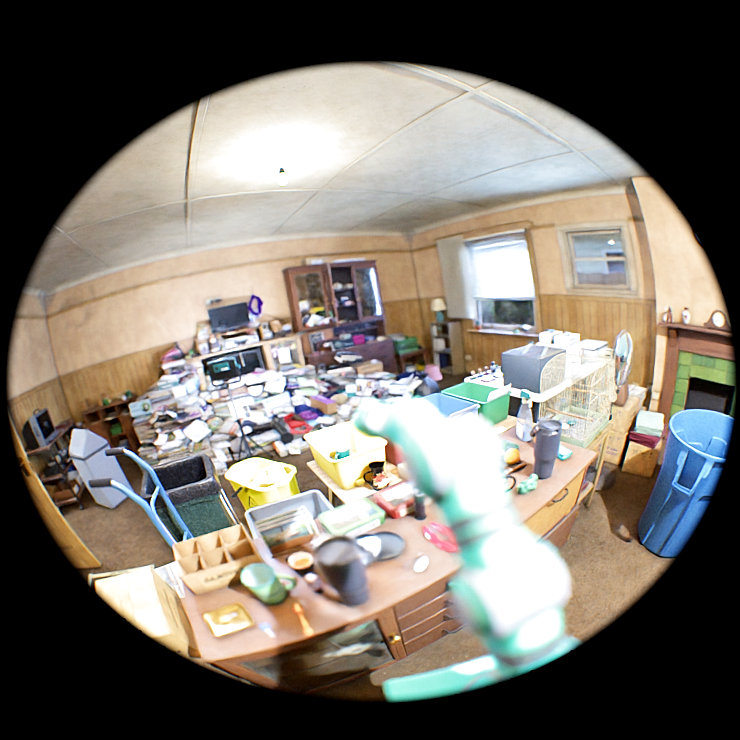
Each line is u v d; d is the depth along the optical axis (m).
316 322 4.417
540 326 3.630
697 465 0.785
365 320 4.809
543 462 0.956
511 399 3.683
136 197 1.470
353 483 1.493
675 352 1.908
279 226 3.567
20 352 1.843
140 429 2.917
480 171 2.165
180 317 3.706
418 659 0.840
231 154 1.375
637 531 1.206
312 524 0.864
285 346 4.105
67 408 2.931
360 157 1.813
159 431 2.894
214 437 2.998
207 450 2.831
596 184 2.029
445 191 2.817
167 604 0.598
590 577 1.046
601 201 2.236
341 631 0.551
